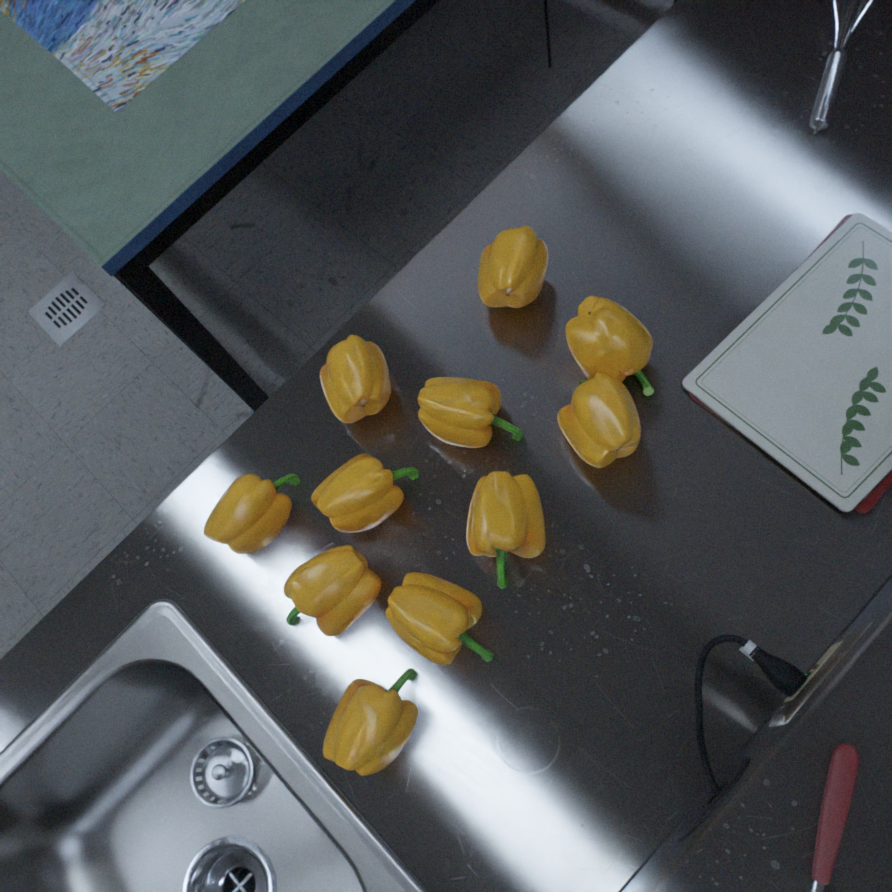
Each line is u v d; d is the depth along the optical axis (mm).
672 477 866
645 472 873
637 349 851
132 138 1390
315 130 2316
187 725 1054
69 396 2157
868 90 983
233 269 2202
